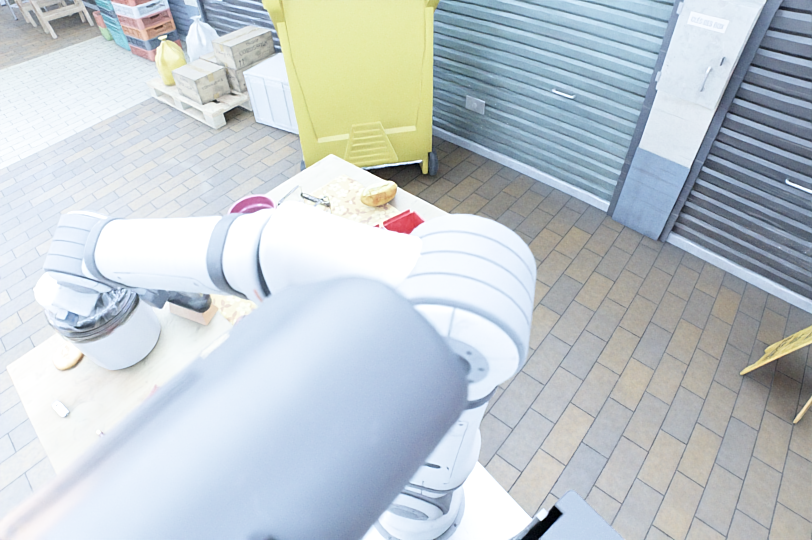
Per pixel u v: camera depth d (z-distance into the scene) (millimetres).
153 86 3753
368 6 2001
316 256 282
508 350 258
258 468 101
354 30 2076
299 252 282
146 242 336
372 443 116
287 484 102
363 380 119
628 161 2266
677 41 1672
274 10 1822
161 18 4378
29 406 948
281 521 99
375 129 2491
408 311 132
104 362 978
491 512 703
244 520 95
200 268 311
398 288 272
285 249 282
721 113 1801
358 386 118
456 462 451
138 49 4619
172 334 1093
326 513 106
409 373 125
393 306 131
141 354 1025
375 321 128
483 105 2744
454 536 680
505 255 278
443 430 138
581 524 372
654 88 1950
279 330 127
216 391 112
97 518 89
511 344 256
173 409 114
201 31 3675
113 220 372
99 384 992
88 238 361
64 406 950
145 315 1010
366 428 115
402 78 2311
